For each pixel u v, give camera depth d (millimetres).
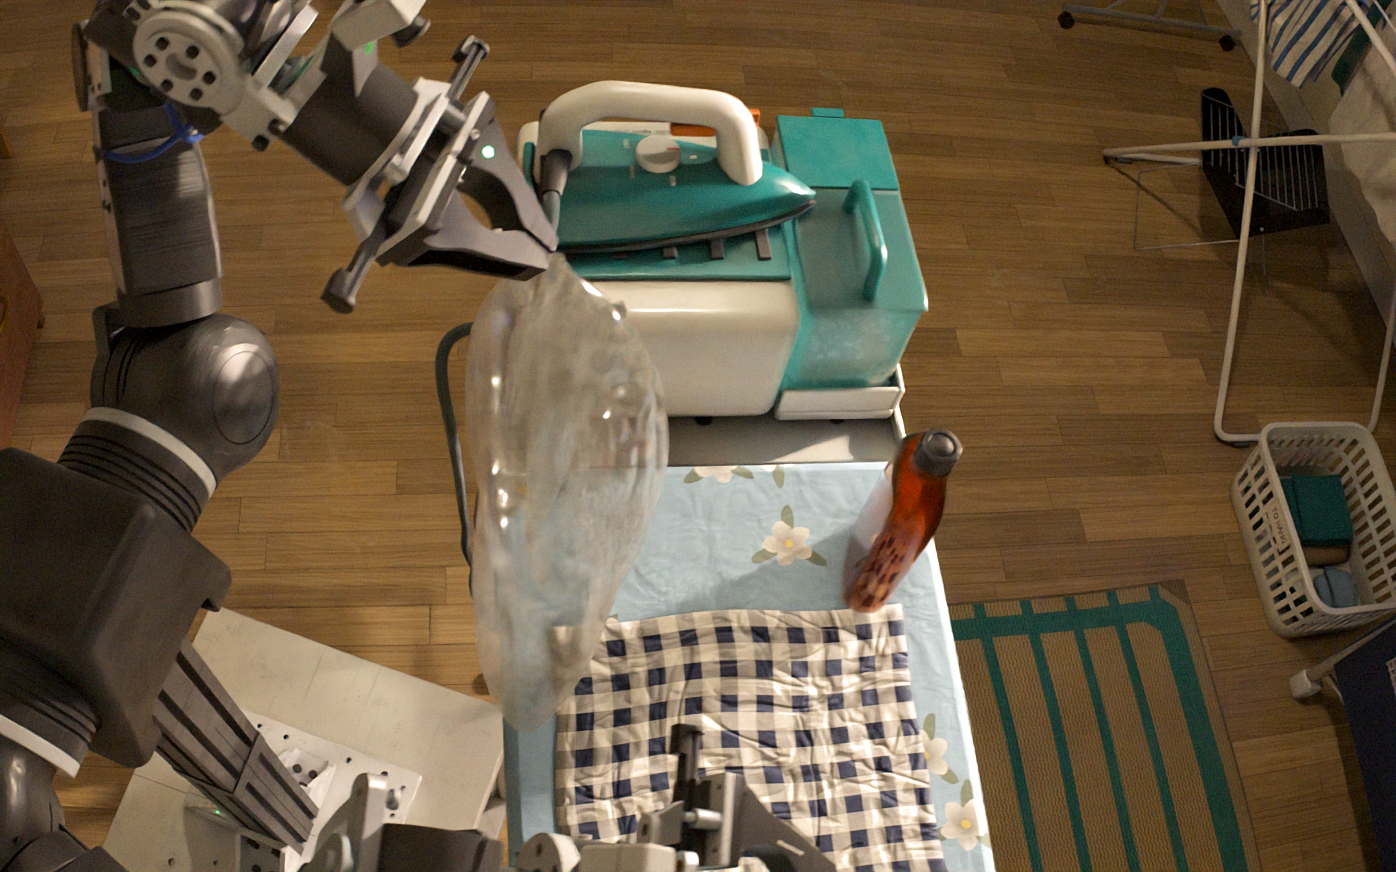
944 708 959
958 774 930
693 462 1083
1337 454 2172
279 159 2343
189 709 797
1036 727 1902
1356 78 1810
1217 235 2576
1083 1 2986
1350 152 1852
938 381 2248
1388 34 1703
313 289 2184
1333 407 2358
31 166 2269
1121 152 2521
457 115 523
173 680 755
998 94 2716
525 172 983
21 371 1917
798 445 1106
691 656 956
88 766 1672
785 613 986
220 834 1213
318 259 2222
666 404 1062
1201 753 1908
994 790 1839
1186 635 2024
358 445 2026
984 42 2816
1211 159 2336
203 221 665
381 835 428
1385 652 1728
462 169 517
